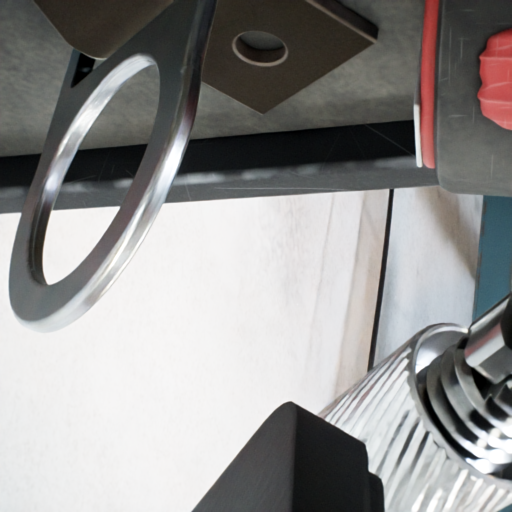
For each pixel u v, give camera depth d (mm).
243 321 1070
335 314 1291
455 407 91
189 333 972
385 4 284
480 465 94
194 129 351
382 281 1215
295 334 1183
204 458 988
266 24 291
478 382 91
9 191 381
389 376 95
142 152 365
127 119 352
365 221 1398
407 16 287
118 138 363
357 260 1366
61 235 804
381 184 335
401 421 92
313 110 331
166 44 249
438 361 97
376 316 1197
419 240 1604
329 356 1269
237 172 346
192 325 977
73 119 284
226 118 343
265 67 308
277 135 346
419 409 91
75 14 287
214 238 1022
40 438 772
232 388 1043
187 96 231
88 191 369
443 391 94
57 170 285
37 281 259
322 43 294
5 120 365
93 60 304
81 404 818
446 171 224
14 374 749
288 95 318
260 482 65
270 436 68
